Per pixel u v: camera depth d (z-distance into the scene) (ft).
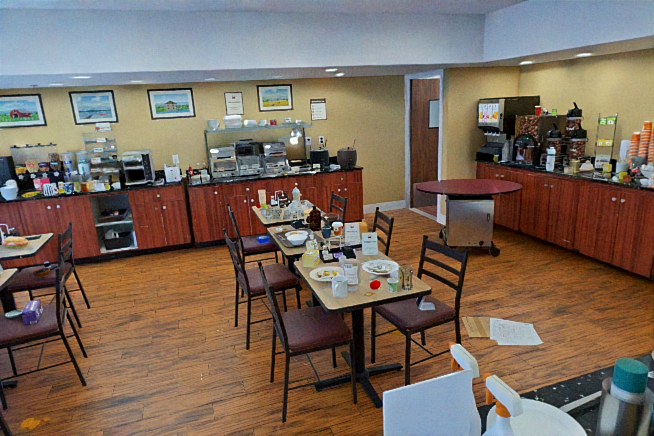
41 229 16.175
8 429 7.339
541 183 16.014
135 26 12.164
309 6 12.789
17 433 8.100
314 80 20.095
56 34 11.626
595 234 14.128
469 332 10.709
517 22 14.125
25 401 9.006
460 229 15.288
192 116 18.718
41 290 14.760
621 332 10.378
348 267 7.574
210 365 9.925
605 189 13.571
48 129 17.196
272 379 9.178
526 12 13.717
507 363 9.419
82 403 8.848
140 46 12.323
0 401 9.048
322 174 19.101
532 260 15.105
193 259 17.025
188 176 19.277
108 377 9.677
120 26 12.049
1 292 11.652
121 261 17.235
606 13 11.226
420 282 7.946
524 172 16.835
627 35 10.787
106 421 8.292
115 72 12.394
